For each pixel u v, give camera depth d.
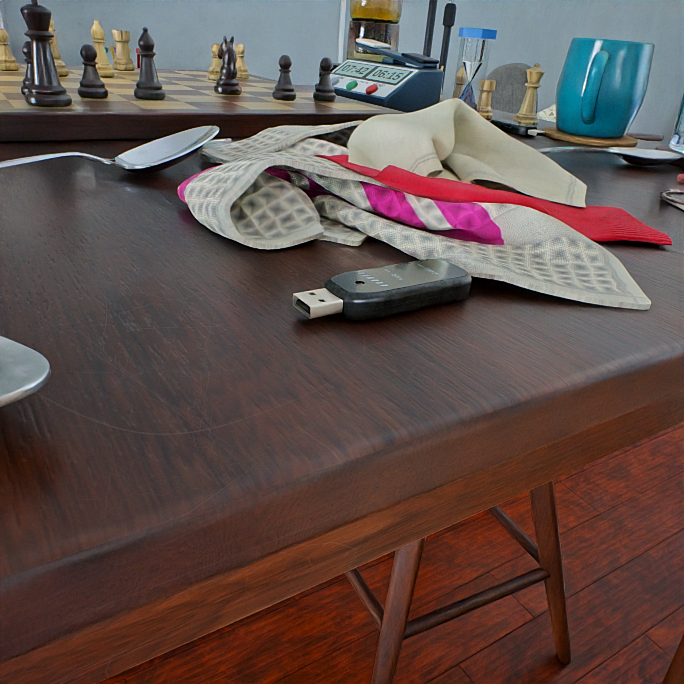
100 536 0.113
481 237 0.286
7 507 0.116
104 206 0.297
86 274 0.220
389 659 0.738
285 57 0.573
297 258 0.252
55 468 0.127
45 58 0.429
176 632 0.206
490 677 0.891
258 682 0.858
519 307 0.223
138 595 0.121
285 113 0.508
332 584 1.019
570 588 1.049
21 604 0.107
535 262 0.262
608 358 0.192
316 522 0.140
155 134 0.460
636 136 2.437
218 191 0.261
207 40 1.950
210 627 0.214
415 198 0.284
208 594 0.206
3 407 0.145
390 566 1.062
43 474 0.125
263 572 0.216
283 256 0.253
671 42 3.142
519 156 0.428
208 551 0.126
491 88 0.726
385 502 0.151
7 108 0.418
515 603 1.012
